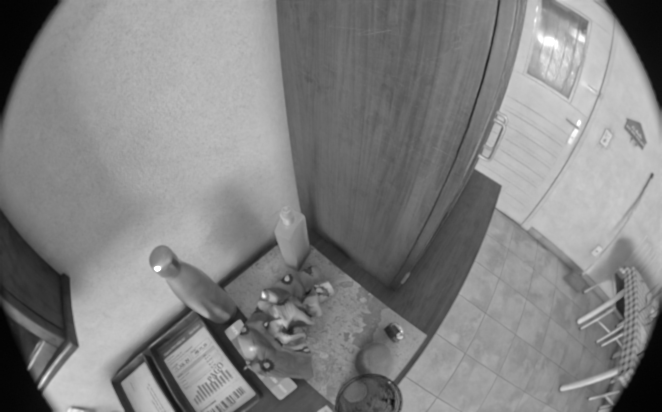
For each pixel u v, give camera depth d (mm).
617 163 609
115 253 249
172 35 172
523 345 970
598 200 867
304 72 290
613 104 463
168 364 340
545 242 1452
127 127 195
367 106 257
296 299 425
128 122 192
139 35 138
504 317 1134
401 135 249
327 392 346
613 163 645
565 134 936
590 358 649
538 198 1366
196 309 330
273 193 498
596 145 738
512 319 1112
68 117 113
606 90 468
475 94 159
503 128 351
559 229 1289
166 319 404
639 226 490
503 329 1080
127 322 306
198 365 355
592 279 1065
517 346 978
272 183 478
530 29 712
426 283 498
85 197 176
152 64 177
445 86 176
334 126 319
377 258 451
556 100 873
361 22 186
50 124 91
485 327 1114
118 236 245
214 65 245
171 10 147
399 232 355
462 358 1009
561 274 1259
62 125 109
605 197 797
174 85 219
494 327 1102
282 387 334
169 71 201
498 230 1608
